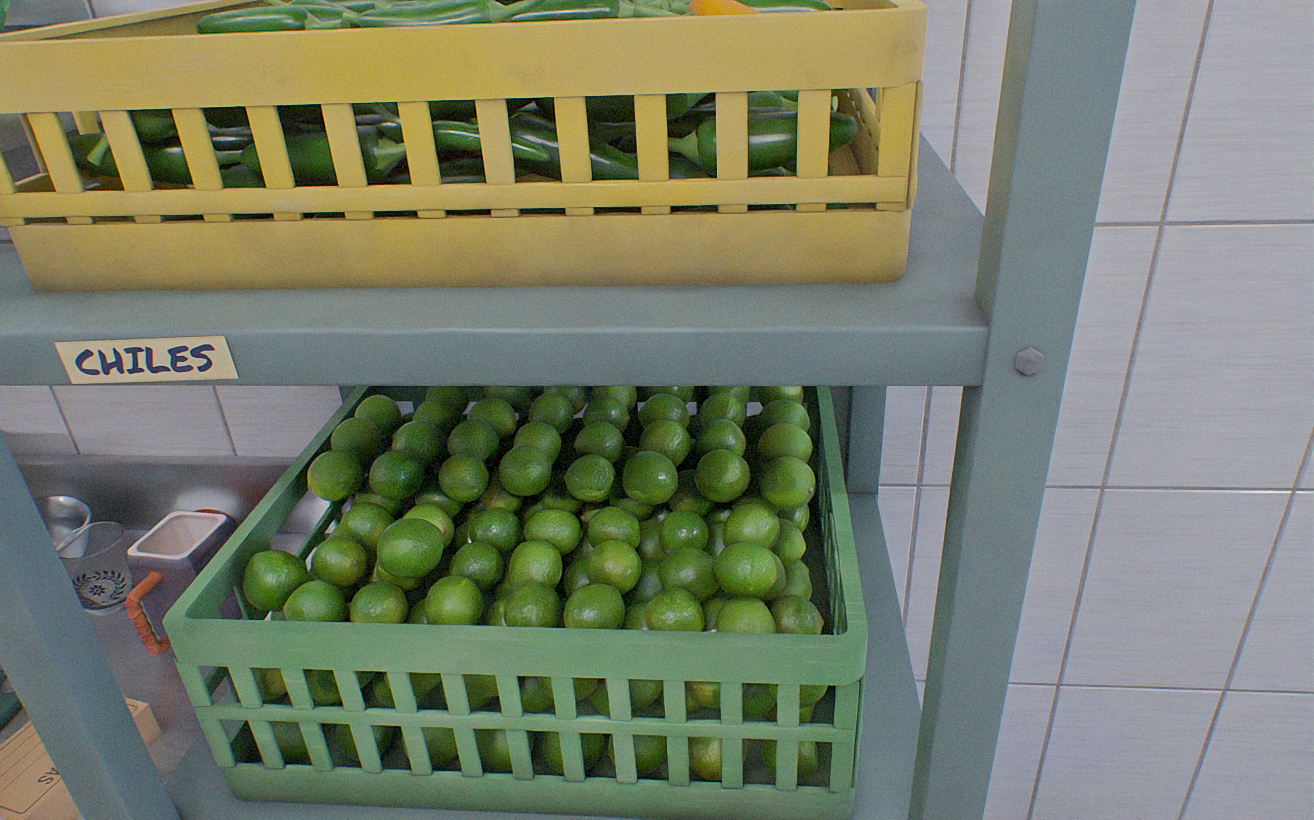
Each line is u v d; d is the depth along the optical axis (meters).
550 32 0.386
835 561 0.720
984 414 0.397
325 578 0.676
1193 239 0.848
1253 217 0.833
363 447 0.769
